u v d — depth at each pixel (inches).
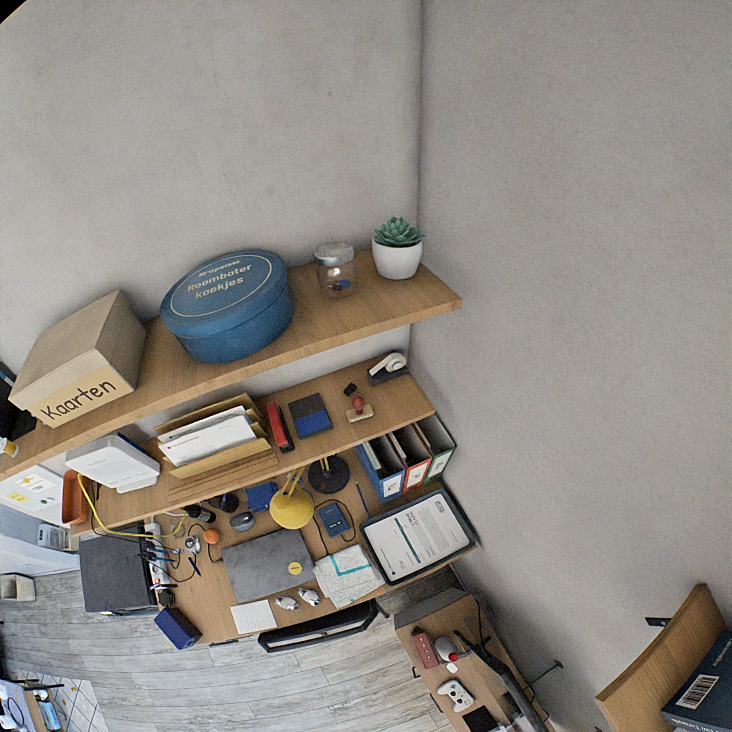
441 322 24.28
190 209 13.42
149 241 13.44
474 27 6.63
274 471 24.28
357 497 38.75
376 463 29.71
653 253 6.99
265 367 14.61
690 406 7.31
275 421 25.31
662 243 6.49
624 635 11.22
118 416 12.05
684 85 2.52
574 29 3.76
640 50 2.72
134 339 14.39
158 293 16.29
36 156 5.43
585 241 9.52
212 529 33.44
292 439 26.30
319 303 16.98
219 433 22.87
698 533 7.05
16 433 10.73
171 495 22.14
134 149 8.94
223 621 26.62
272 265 14.58
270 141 12.44
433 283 18.09
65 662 24.52
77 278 12.02
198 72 7.38
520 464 20.34
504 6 4.70
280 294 14.15
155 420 24.59
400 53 10.05
